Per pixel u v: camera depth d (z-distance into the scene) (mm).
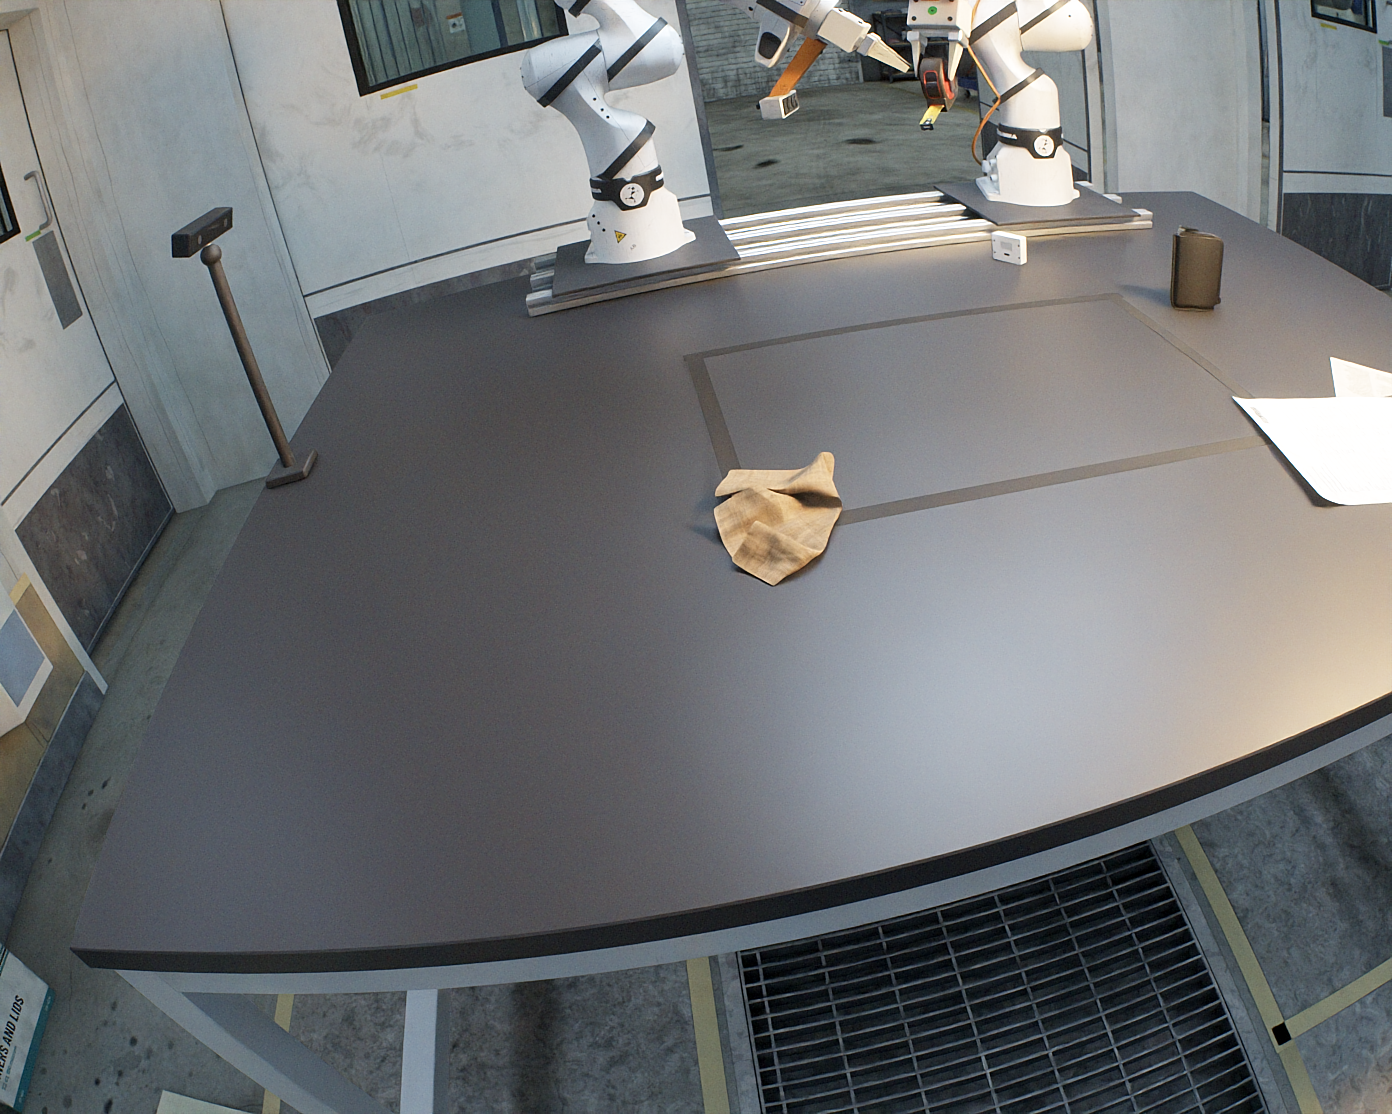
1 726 1546
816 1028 1174
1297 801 1236
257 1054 608
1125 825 499
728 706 593
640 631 672
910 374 940
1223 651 535
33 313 2110
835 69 9499
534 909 485
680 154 2625
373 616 749
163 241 2448
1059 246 1240
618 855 509
